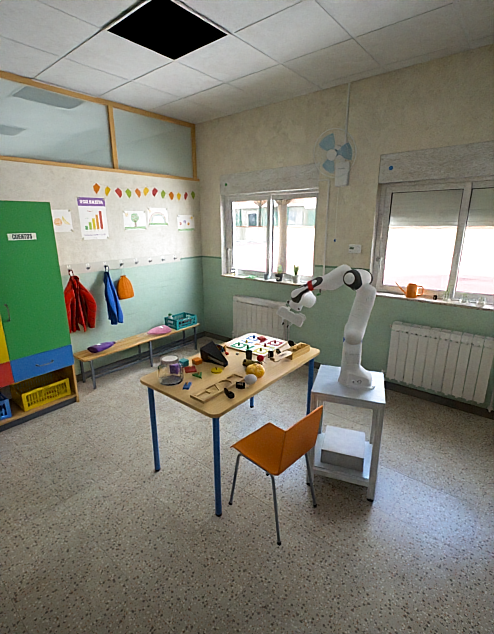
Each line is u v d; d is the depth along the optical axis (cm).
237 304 441.2
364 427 283.9
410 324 314.5
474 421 290.8
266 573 167.2
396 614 149.3
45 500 212.5
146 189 396.7
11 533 190.1
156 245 420.5
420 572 167.0
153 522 196.2
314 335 391.2
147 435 276.2
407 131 289.4
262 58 263.2
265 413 306.0
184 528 192.2
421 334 304.7
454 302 296.1
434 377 305.2
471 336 282.1
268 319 413.4
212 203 448.9
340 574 166.4
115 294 372.9
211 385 203.8
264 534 188.0
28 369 286.3
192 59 263.7
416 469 235.7
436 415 300.2
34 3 194.6
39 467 241.2
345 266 205.0
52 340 297.6
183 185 437.0
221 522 195.7
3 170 288.8
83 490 220.1
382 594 157.3
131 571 168.8
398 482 224.2
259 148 385.7
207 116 407.4
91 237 356.3
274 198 403.1
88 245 355.4
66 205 332.2
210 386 203.0
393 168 302.6
